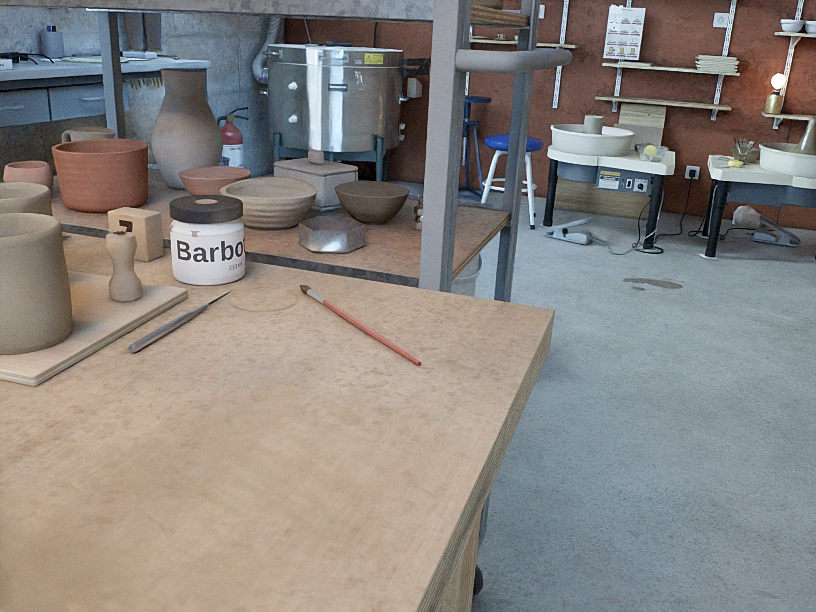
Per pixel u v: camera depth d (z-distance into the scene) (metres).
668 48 4.437
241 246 0.733
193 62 3.294
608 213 4.571
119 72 1.362
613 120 4.675
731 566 1.538
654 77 4.516
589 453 1.941
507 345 0.619
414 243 0.978
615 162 3.791
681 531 1.644
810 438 2.065
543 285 3.231
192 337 0.603
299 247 0.935
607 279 3.356
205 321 0.636
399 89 4.494
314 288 0.729
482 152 5.024
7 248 0.507
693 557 1.561
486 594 1.432
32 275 0.523
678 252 3.852
